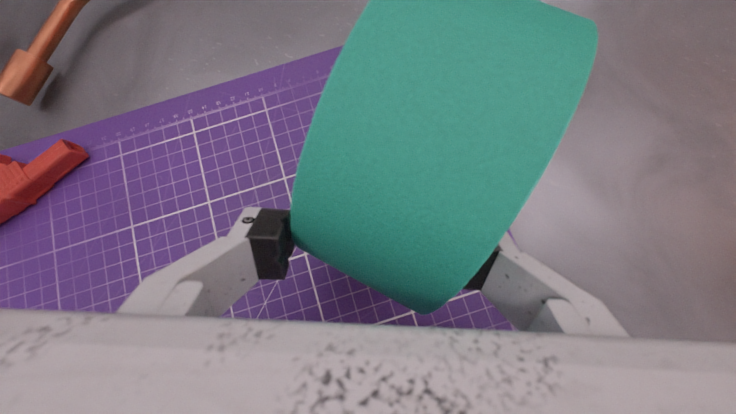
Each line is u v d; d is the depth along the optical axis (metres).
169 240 0.171
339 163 0.065
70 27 0.208
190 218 0.173
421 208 0.063
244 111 0.185
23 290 0.170
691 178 0.166
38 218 0.178
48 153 0.171
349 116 0.062
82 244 0.173
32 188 0.172
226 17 0.203
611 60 0.183
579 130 0.175
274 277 0.088
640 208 0.165
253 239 0.079
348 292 0.161
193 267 0.067
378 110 0.061
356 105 0.062
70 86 0.199
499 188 0.058
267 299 0.162
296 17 0.201
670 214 0.163
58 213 0.178
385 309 0.158
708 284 0.155
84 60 0.202
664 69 0.180
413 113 0.060
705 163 0.168
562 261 0.161
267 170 0.177
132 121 0.188
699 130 0.172
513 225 0.166
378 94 0.061
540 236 0.164
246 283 0.084
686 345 0.050
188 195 0.176
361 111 0.062
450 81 0.059
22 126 0.194
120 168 0.182
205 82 0.194
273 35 0.199
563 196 0.168
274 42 0.198
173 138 0.184
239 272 0.079
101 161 0.183
